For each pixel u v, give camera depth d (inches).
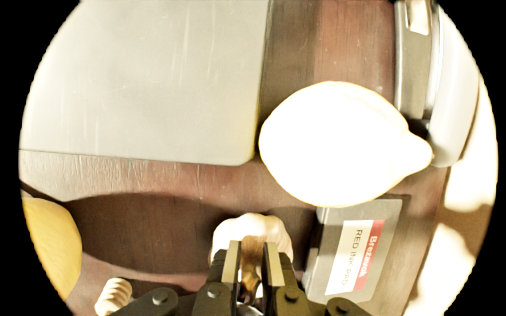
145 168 5.21
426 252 11.23
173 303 2.58
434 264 10.60
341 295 6.76
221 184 5.73
